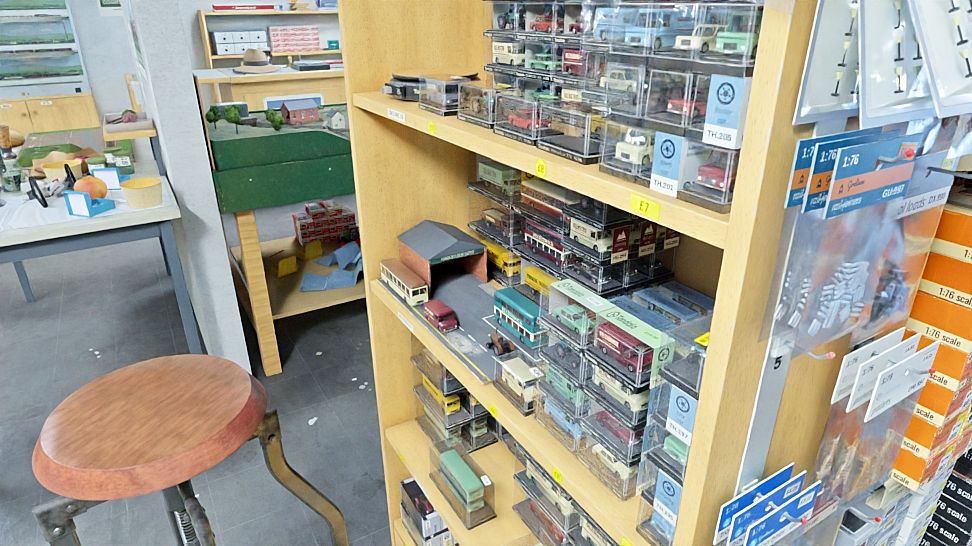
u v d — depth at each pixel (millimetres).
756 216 383
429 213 1153
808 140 364
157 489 796
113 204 1766
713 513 503
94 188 1787
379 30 981
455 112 790
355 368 2437
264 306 2272
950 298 591
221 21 5412
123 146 2442
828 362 517
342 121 2696
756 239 392
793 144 377
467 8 1046
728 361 428
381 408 1258
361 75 991
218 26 5413
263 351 2334
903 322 576
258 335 2314
